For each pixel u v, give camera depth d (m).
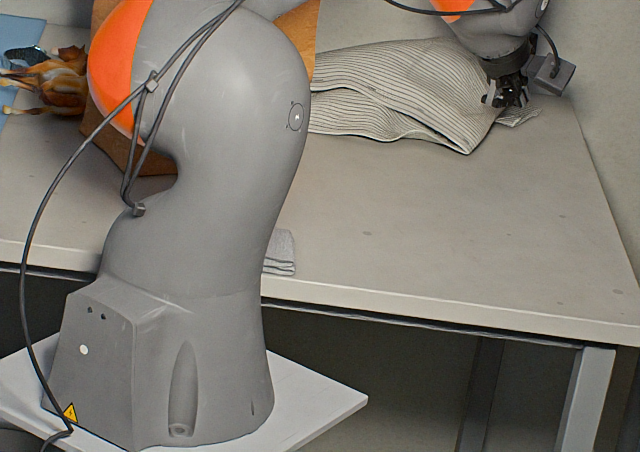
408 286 2.160
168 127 1.808
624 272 2.291
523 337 2.199
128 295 1.871
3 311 3.050
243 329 1.925
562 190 2.515
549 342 2.202
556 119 2.780
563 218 2.423
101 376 1.873
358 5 2.833
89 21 2.845
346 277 2.157
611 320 2.157
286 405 2.022
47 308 3.047
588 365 2.208
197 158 1.810
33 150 2.368
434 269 2.215
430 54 2.653
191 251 1.853
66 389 1.907
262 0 1.904
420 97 2.591
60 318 3.054
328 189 2.395
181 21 1.809
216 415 1.917
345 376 3.096
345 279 2.152
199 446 1.916
